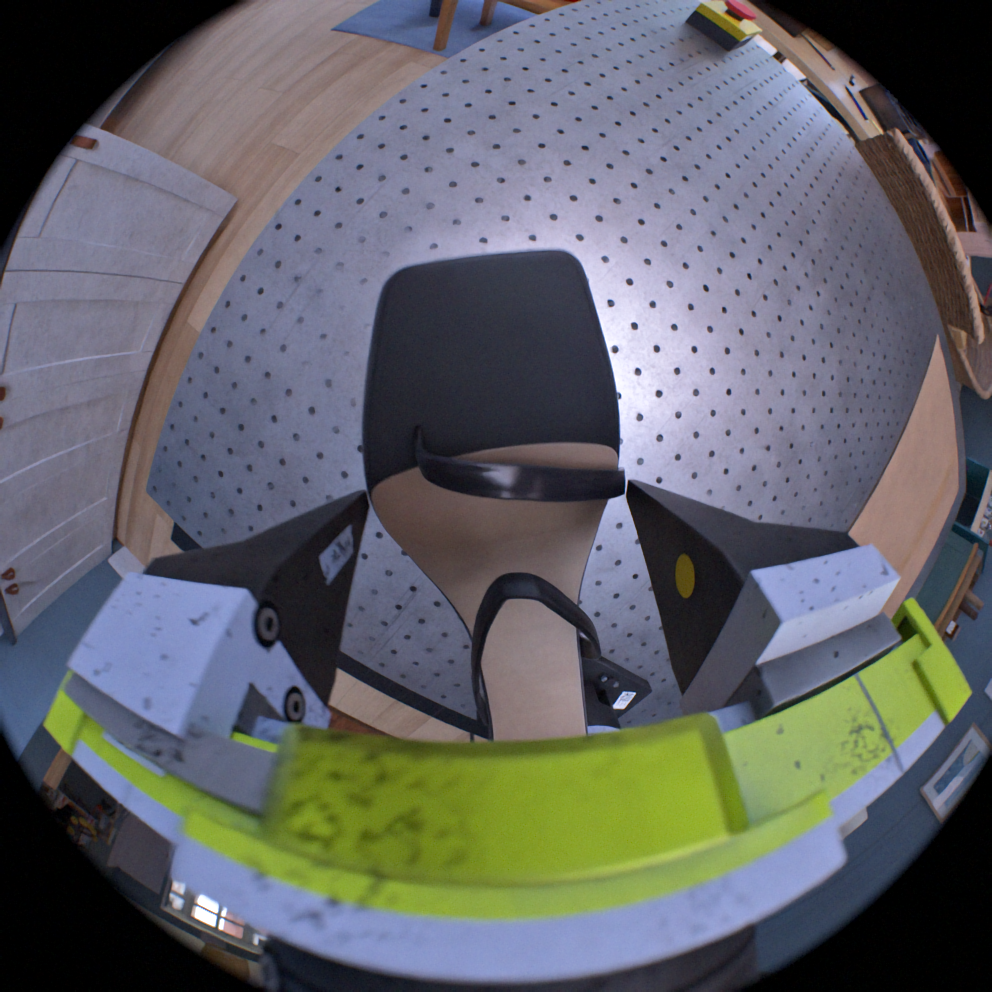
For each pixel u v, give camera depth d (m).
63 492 0.620
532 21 0.140
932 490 0.345
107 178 0.214
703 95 0.174
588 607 0.335
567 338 0.085
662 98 0.181
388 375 0.085
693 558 0.069
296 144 0.749
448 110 0.188
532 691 0.127
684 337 0.263
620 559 0.321
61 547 0.656
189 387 0.244
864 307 0.251
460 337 0.082
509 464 0.081
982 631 0.505
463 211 0.224
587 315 0.082
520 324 0.082
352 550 0.095
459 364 0.087
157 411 1.004
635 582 0.330
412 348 0.082
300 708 0.056
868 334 0.262
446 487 0.082
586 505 0.121
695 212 0.227
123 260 0.461
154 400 0.988
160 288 0.691
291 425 0.265
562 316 0.081
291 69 0.569
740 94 0.166
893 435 0.306
